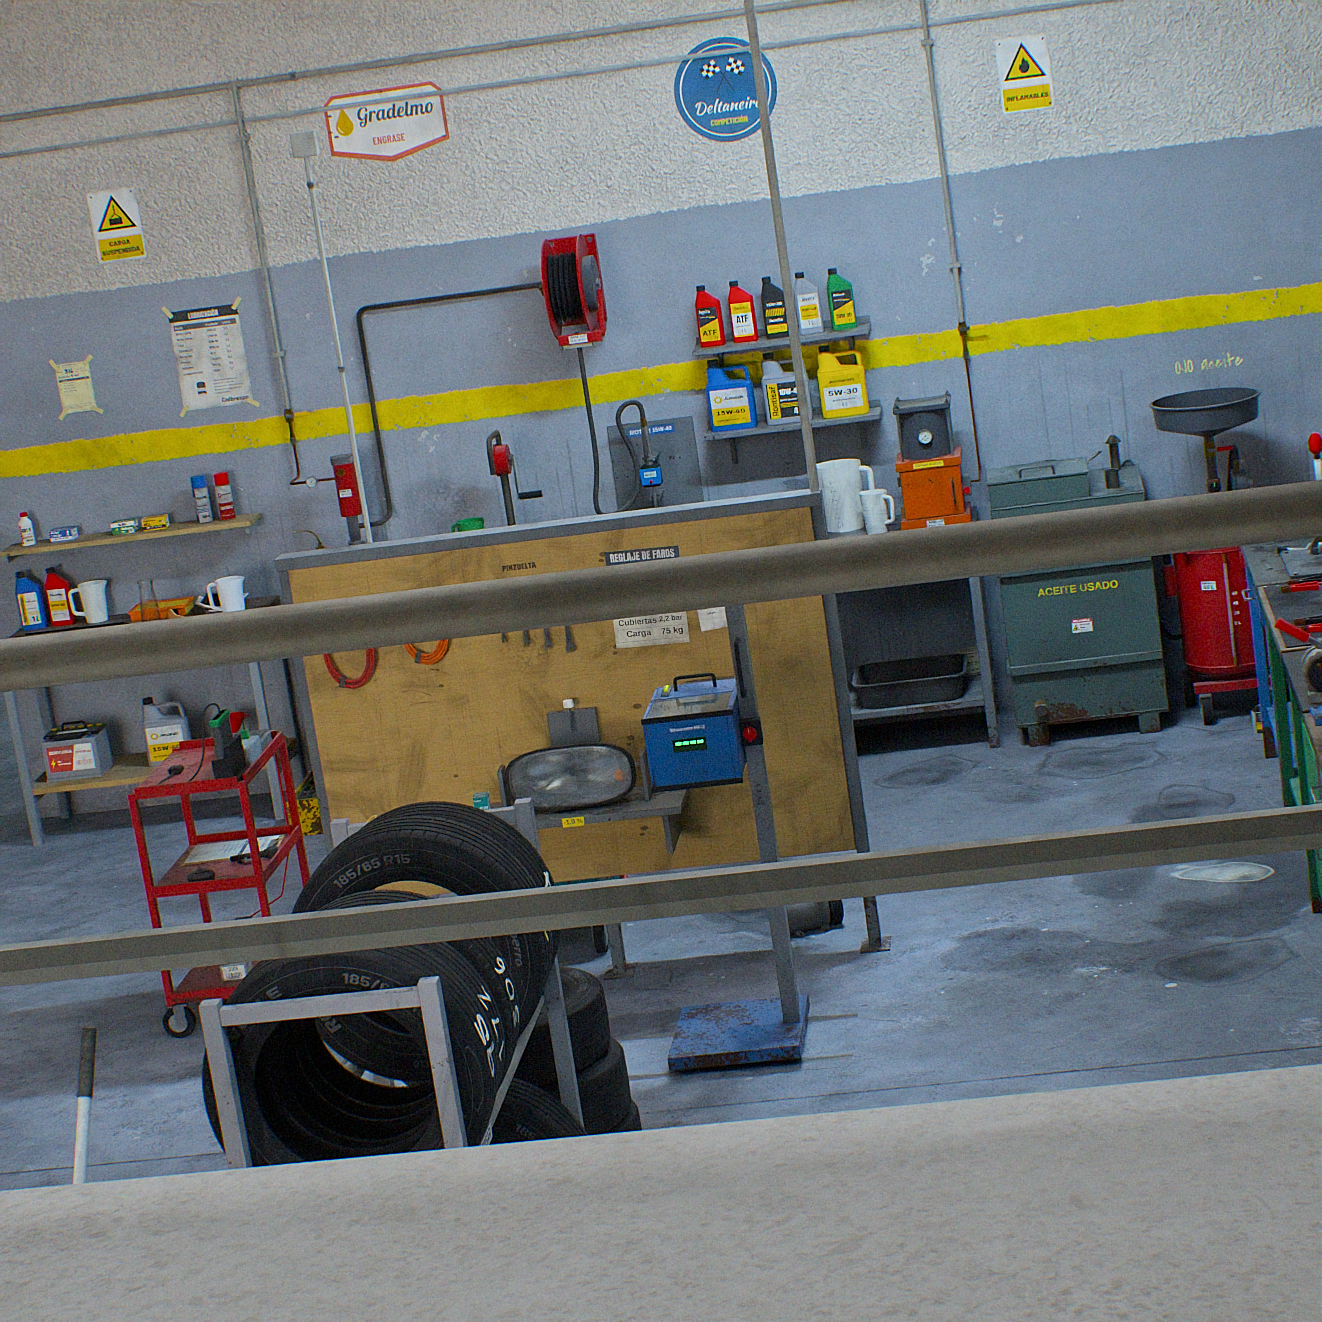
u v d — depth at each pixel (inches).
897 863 60.65
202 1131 381.69
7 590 537.50
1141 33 496.49
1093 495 489.20
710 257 511.82
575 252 511.96
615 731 408.93
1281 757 432.61
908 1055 372.55
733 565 60.42
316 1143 266.67
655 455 515.78
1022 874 60.44
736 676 371.79
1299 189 499.48
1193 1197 56.63
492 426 522.06
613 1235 58.76
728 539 401.51
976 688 508.13
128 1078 404.80
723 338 509.05
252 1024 258.52
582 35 503.90
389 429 524.01
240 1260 60.13
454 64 508.96
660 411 518.53
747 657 371.12
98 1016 432.02
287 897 476.07
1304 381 506.37
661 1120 363.48
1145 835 60.02
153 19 512.36
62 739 527.29
